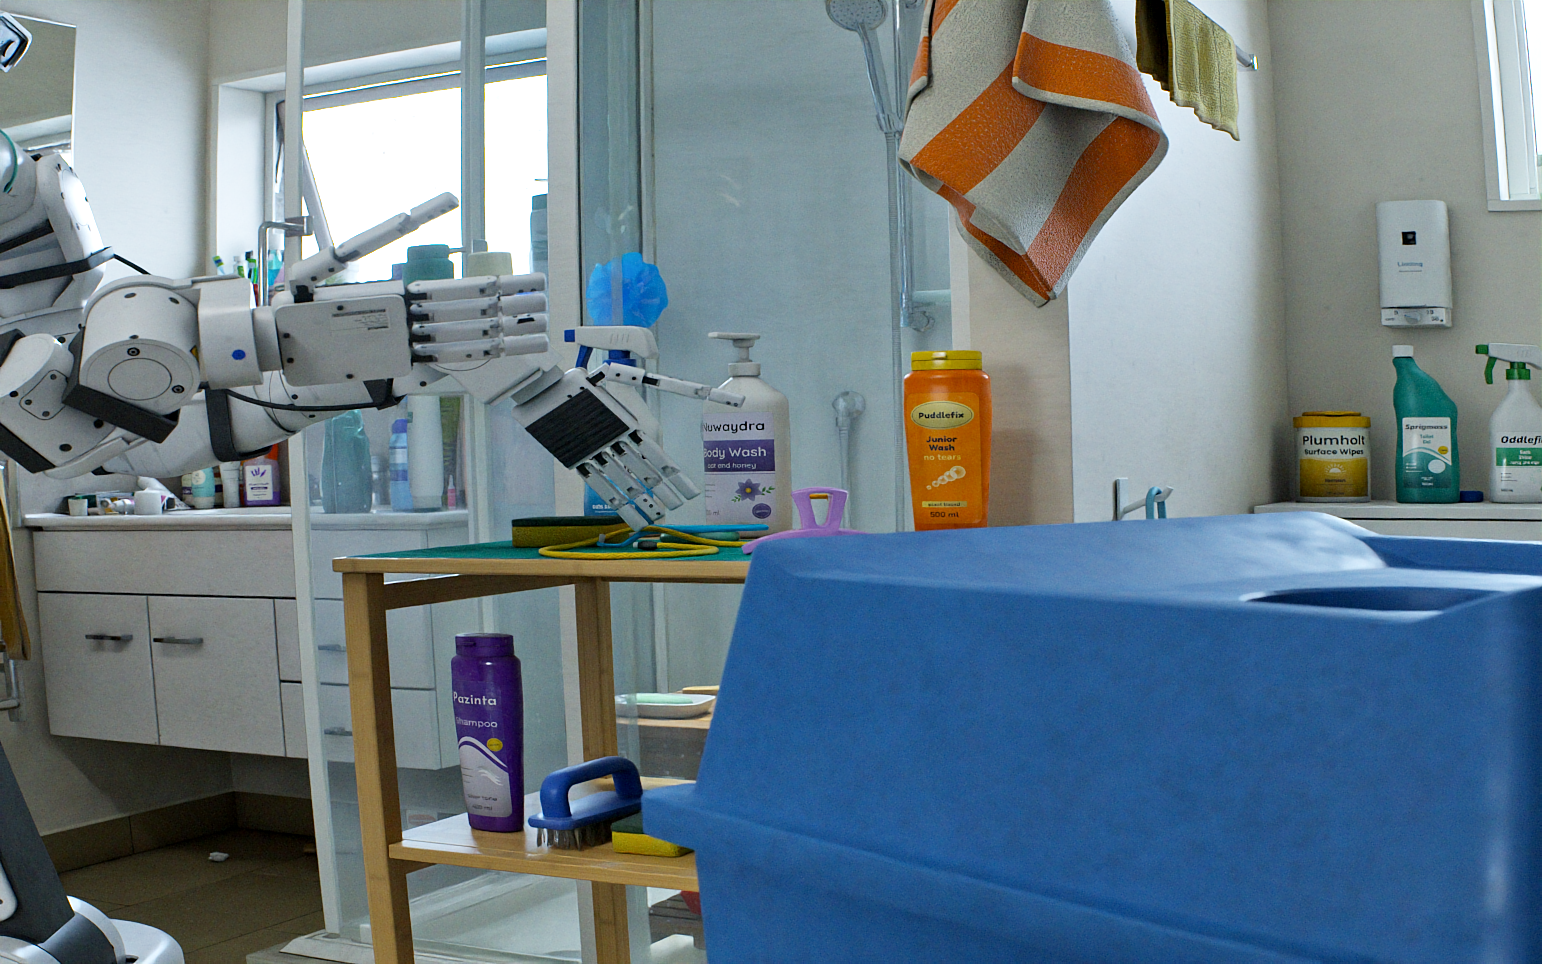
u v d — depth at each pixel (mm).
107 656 3074
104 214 3245
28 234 1547
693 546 1603
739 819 853
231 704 2961
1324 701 622
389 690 1652
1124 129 1762
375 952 1670
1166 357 2083
